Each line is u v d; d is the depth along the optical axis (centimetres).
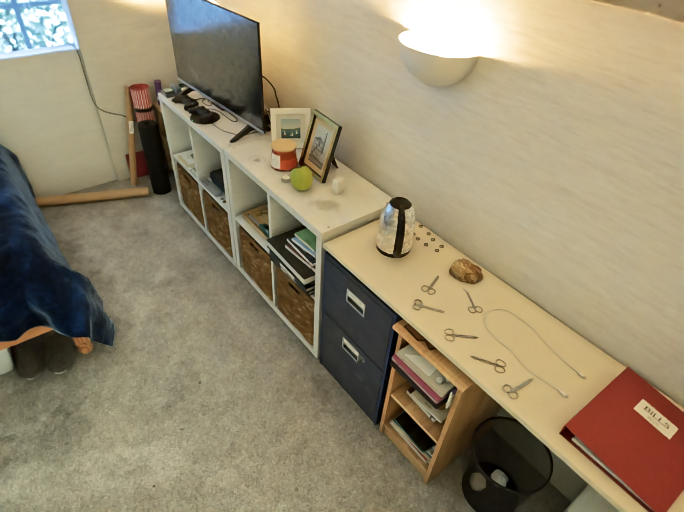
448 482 184.4
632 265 128.1
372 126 192.4
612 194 125.3
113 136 313.6
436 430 168.7
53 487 175.2
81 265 266.1
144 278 260.9
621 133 117.9
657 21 103.5
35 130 286.1
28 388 205.7
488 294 160.4
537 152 138.1
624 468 113.3
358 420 202.5
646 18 104.9
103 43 280.5
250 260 247.0
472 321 150.6
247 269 256.5
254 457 187.8
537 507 179.1
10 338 187.3
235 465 185.0
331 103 208.6
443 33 148.7
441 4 145.4
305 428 198.4
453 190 170.0
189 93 265.0
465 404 153.1
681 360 127.0
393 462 189.3
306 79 217.0
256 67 201.3
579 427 119.5
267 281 238.6
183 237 289.7
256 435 194.9
